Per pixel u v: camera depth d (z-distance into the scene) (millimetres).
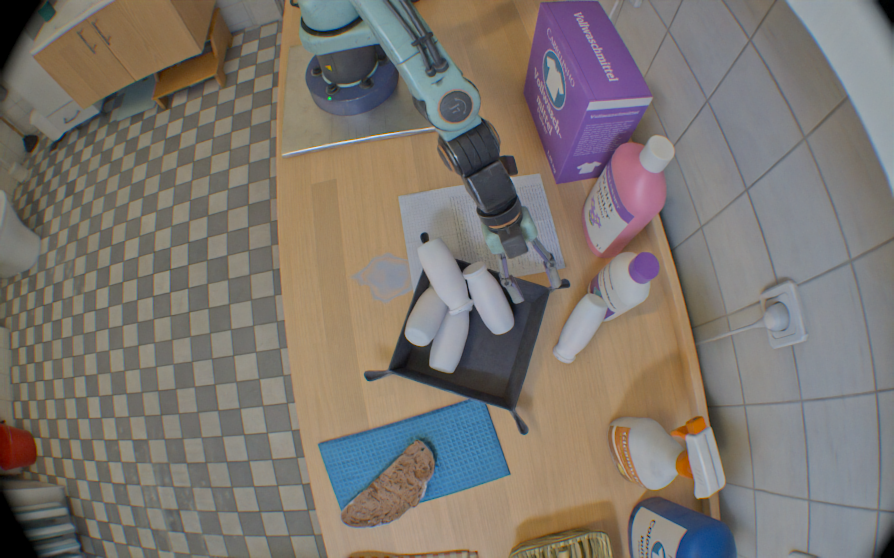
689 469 415
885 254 294
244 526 1395
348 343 683
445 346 634
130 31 1283
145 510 1382
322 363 675
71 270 1652
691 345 651
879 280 308
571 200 743
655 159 476
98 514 1351
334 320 692
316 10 558
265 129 1814
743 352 601
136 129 1849
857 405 346
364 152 766
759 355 558
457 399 663
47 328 1573
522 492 626
